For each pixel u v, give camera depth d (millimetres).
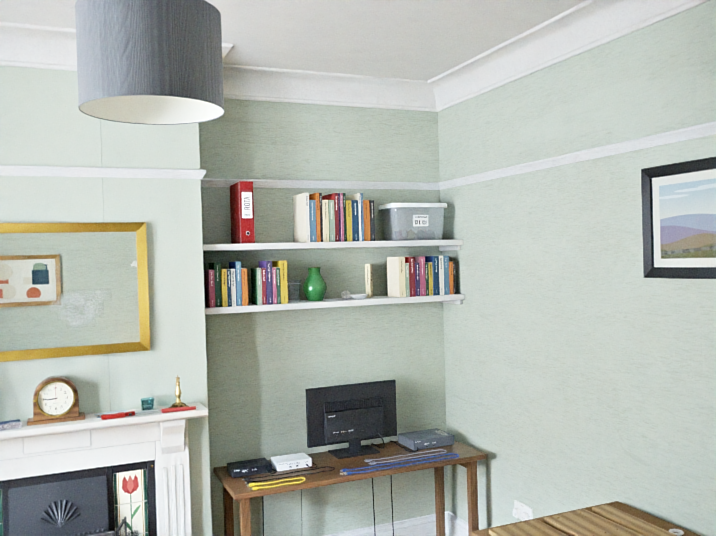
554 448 3500
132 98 1738
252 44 3439
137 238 3355
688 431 2747
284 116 4052
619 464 3094
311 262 4119
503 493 3920
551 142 3445
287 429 4063
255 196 3986
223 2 2872
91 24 1470
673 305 2794
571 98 3302
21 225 3158
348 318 4212
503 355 3877
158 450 3355
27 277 3182
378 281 4290
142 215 3397
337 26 3210
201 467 3511
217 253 3901
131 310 3360
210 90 1541
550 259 3481
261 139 3999
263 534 3935
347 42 3452
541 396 3581
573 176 3307
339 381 4190
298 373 4089
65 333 3246
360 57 3716
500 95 3823
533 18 3179
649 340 2913
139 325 3370
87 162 3298
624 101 2997
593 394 3231
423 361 4414
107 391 3335
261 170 3999
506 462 3884
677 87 2741
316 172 4130
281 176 4046
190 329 3488
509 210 3781
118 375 3355
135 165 3383
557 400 3467
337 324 4184
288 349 4064
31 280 3189
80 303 3271
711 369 2640
